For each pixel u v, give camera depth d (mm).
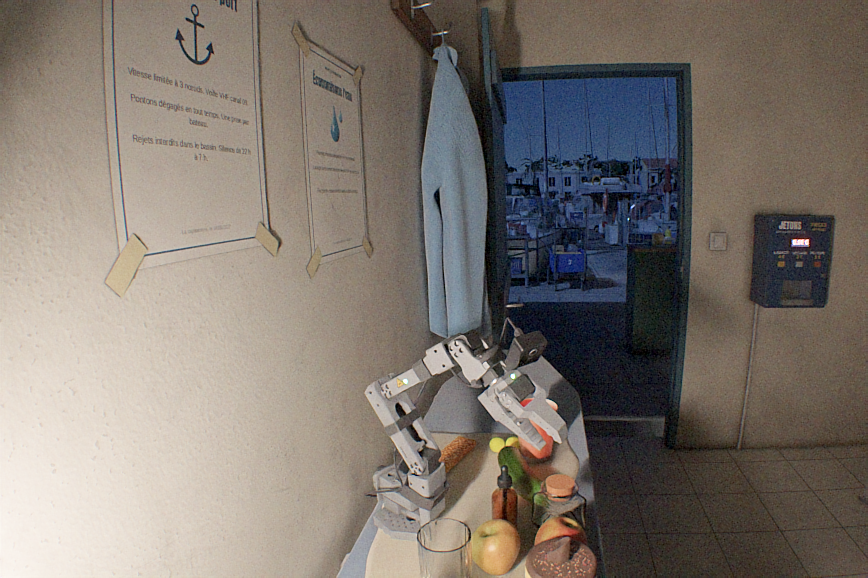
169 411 365
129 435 321
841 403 2338
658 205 17115
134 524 318
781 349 2348
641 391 3412
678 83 2262
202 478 401
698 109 2182
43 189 251
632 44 2173
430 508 670
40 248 252
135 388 330
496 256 1600
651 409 3105
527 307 6280
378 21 853
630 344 4278
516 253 10004
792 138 2118
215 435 423
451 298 1198
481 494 803
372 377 848
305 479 594
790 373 2363
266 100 502
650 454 2546
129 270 324
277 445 532
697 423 2518
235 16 431
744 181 2213
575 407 1130
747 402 2441
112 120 300
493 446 931
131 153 321
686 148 2235
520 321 5584
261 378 504
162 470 353
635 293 4087
